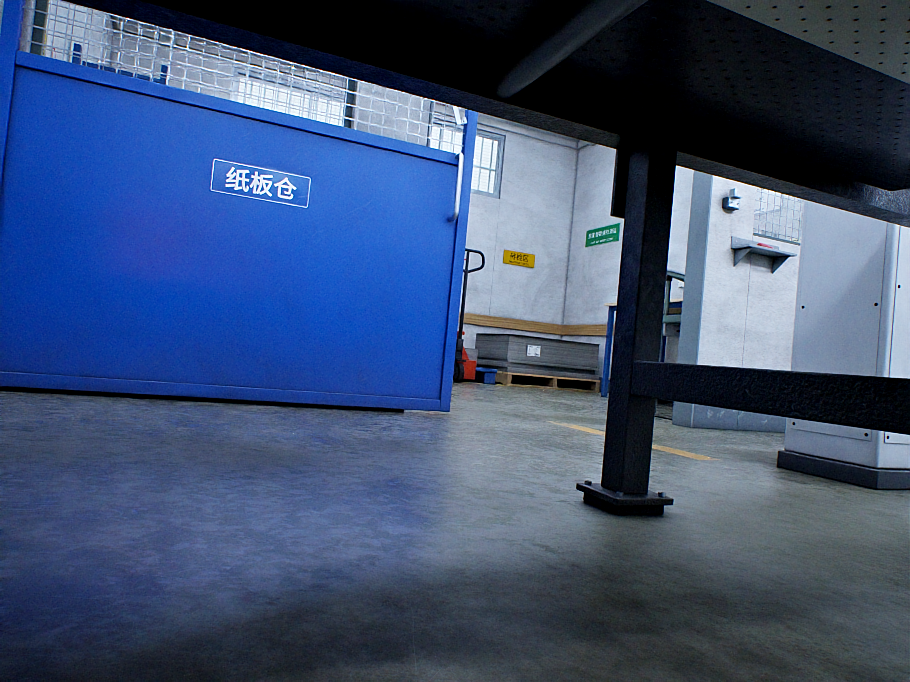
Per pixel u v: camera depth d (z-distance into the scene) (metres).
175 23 0.842
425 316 2.508
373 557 0.727
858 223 1.751
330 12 0.880
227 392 2.204
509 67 0.927
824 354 1.805
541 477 1.345
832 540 1.026
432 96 1.000
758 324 3.284
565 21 0.792
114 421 1.555
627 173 1.171
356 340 2.398
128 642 0.478
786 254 3.213
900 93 0.957
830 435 1.766
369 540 0.790
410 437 1.778
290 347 2.300
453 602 0.617
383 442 1.633
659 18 0.817
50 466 1.020
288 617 0.548
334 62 0.912
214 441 1.404
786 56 0.881
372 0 0.840
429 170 2.509
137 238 2.098
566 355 6.633
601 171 7.314
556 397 4.833
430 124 2.543
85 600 0.543
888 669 0.559
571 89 1.051
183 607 0.548
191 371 2.168
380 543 0.782
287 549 0.726
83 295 2.038
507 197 7.420
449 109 7.067
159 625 0.511
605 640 0.563
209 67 6.111
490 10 0.837
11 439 1.210
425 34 0.916
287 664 0.468
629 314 1.112
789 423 1.887
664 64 0.937
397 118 2.492
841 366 1.755
